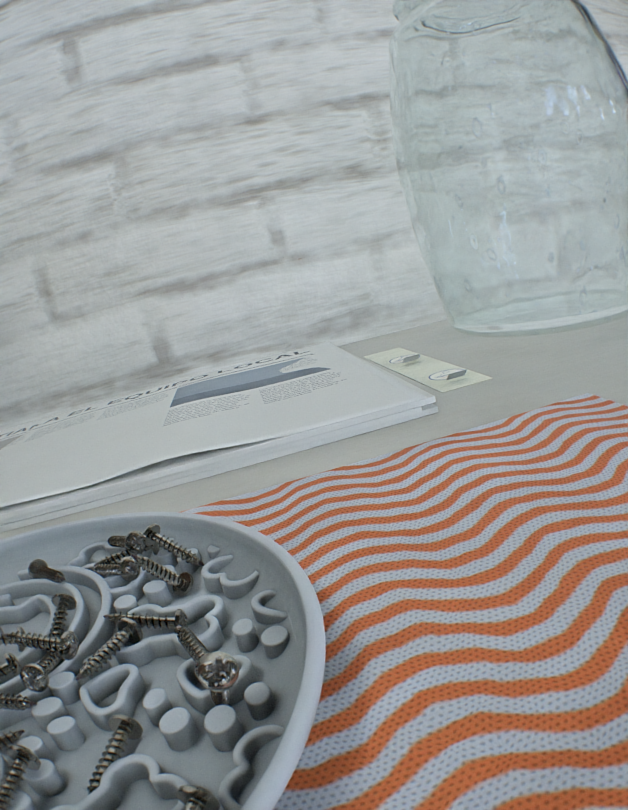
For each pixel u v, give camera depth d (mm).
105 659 130
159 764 103
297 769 104
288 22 579
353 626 148
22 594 188
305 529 212
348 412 314
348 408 322
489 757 95
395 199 651
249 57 586
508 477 211
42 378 625
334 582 171
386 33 606
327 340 679
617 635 116
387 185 646
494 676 117
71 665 135
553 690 107
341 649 140
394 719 112
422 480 228
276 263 650
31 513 286
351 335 682
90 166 584
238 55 585
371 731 110
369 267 667
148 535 182
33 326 614
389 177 647
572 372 327
